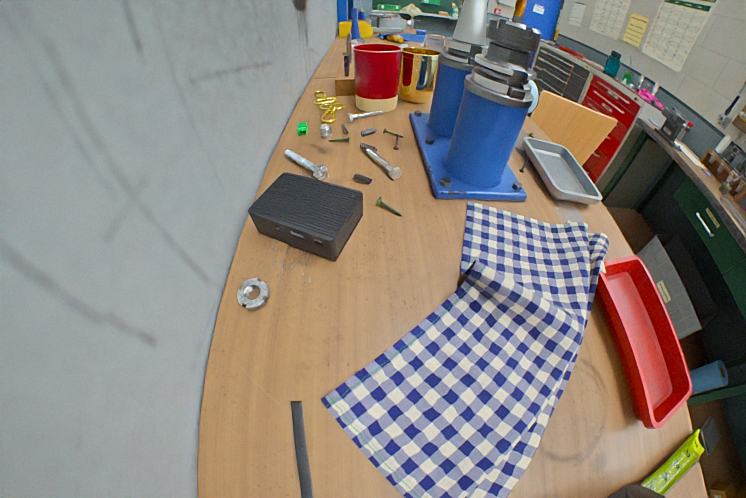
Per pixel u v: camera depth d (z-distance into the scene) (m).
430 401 0.149
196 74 0.145
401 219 0.254
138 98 0.094
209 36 0.145
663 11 0.528
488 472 0.112
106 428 0.060
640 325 0.170
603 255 0.192
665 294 0.792
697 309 0.699
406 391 0.157
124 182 0.097
